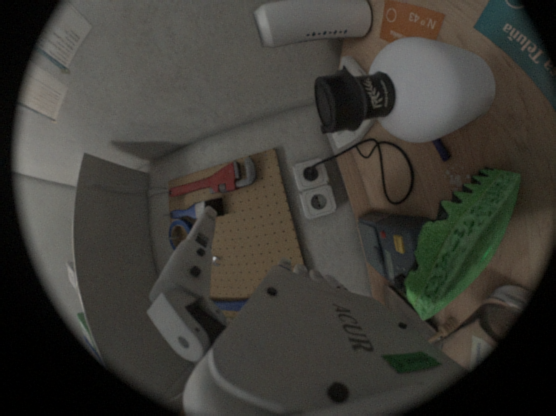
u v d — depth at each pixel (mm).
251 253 314
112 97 162
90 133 183
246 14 158
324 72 328
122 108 201
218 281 290
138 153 381
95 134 198
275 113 453
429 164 125
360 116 54
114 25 65
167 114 297
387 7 90
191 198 378
